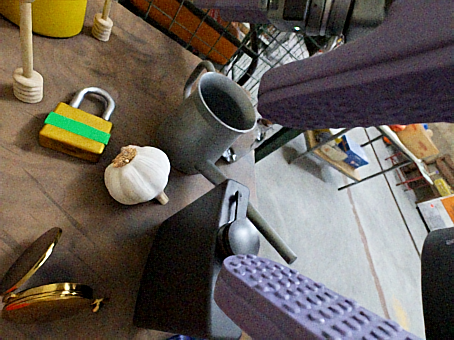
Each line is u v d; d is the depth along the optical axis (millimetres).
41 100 216
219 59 699
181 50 400
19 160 185
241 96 272
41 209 180
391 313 1994
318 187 2171
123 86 286
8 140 187
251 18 363
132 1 571
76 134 202
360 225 2400
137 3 572
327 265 1708
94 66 271
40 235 173
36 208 179
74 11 241
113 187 193
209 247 128
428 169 4773
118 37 318
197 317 113
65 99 232
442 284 276
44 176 191
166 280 157
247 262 64
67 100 232
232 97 276
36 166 191
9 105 198
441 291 268
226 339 108
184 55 399
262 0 264
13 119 195
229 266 60
